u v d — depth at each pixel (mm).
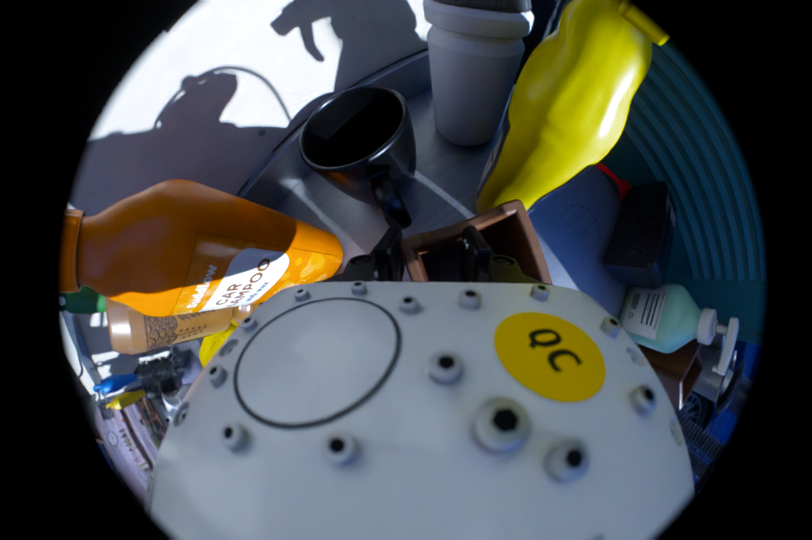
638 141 108
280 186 206
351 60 119
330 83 133
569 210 182
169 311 62
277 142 159
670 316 93
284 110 131
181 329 93
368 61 129
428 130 201
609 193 171
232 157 131
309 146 120
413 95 198
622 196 162
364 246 214
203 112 68
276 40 58
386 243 91
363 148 179
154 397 159
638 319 138
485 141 179
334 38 85
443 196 202
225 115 88
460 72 92
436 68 100
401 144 112
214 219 65
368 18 76
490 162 126
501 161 101
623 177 169
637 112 81
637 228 130
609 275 176
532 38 253
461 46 70
